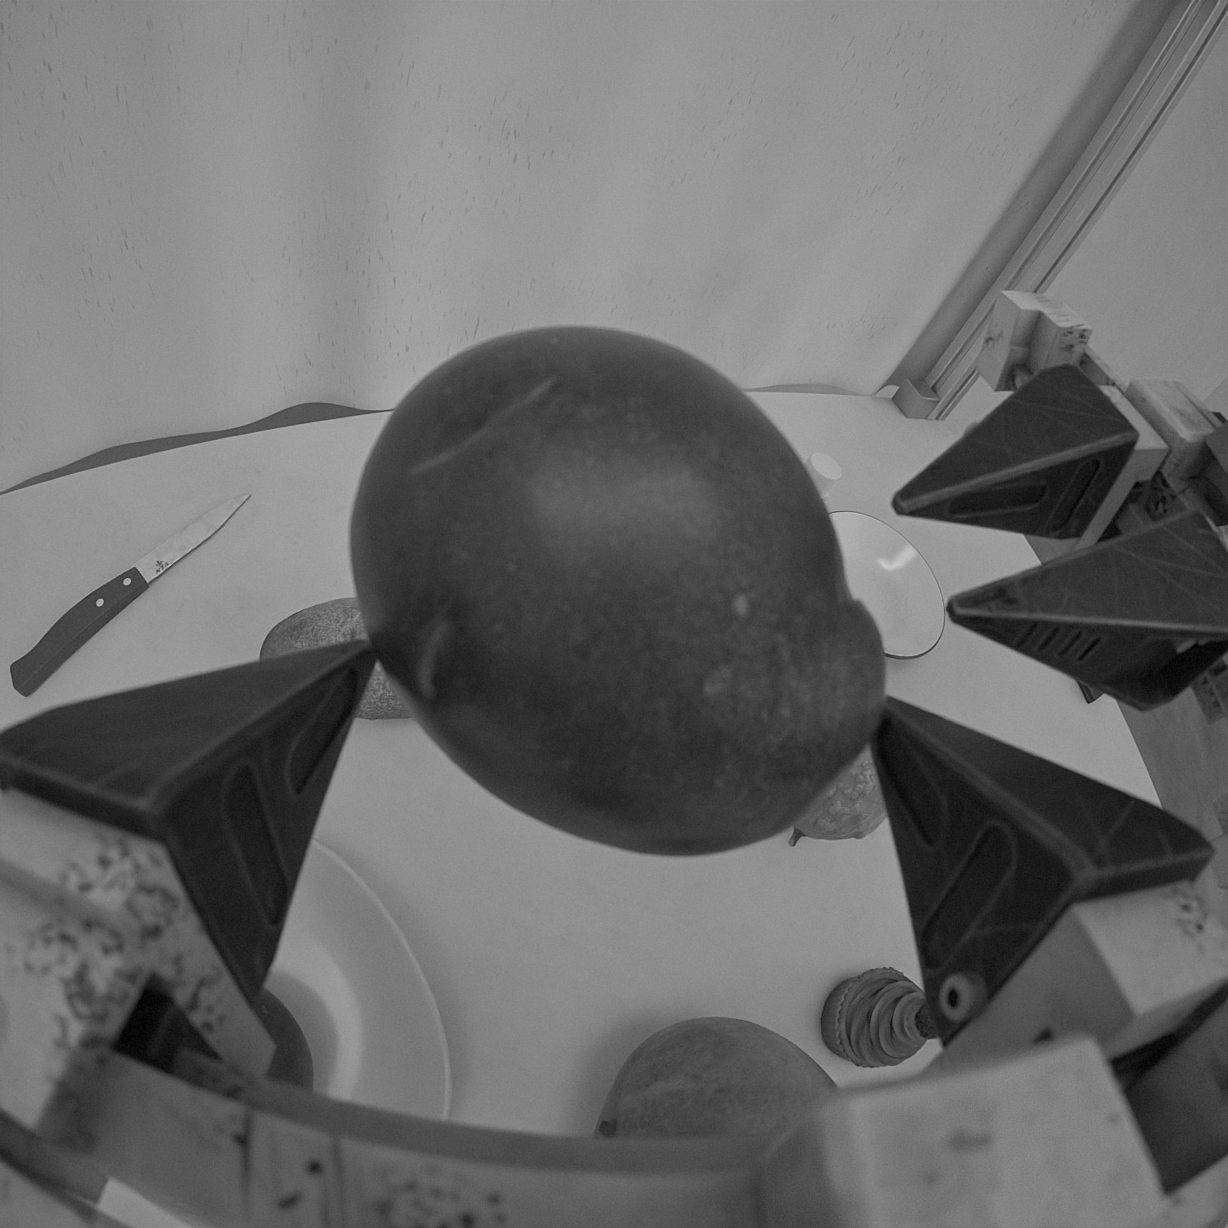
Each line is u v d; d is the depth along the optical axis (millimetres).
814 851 365
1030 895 50
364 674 92
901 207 428
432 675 73
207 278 299
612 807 74
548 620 66
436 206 328
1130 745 502
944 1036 57
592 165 337
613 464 65
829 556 77
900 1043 258
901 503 104
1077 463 97
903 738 85
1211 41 184
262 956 57
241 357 366
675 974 308
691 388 72
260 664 77
